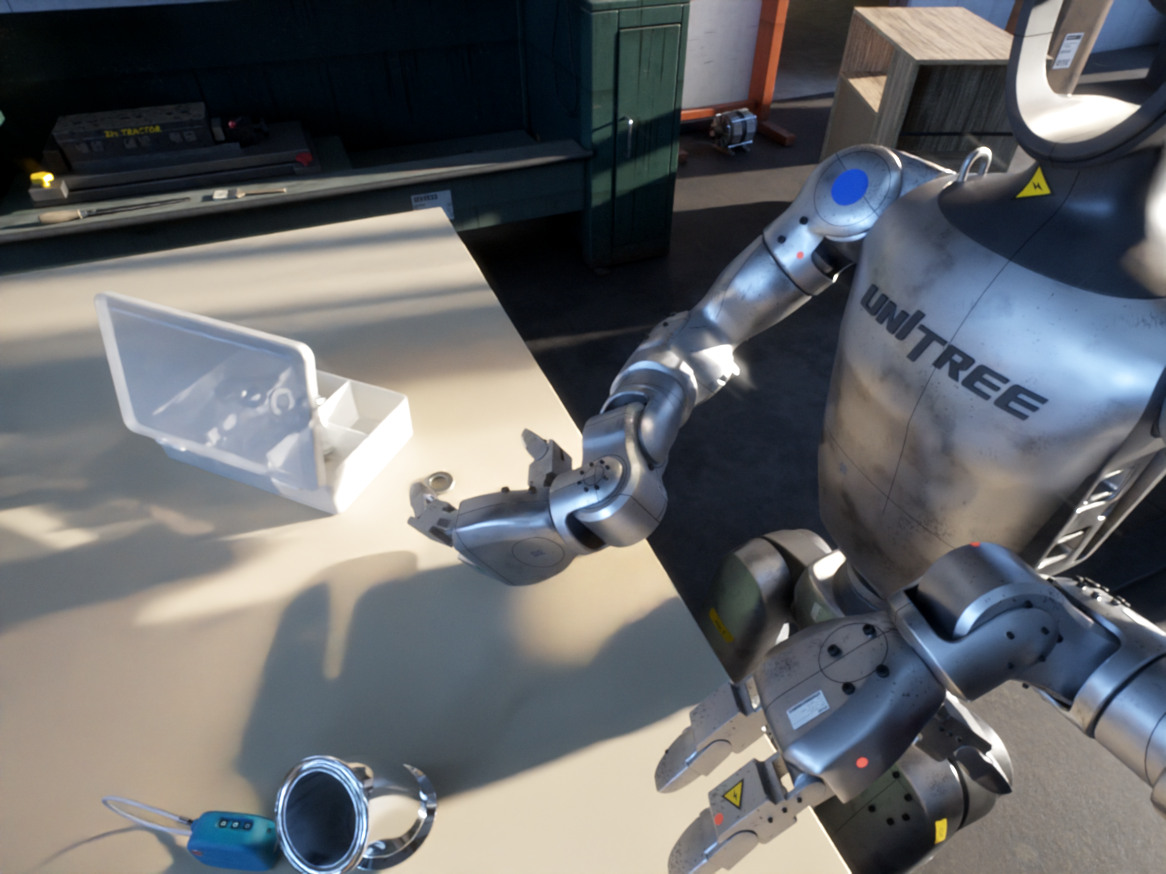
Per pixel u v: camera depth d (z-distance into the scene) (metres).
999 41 2.286
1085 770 1.274
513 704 0.513
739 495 1.780
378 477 0.688
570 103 2.467
